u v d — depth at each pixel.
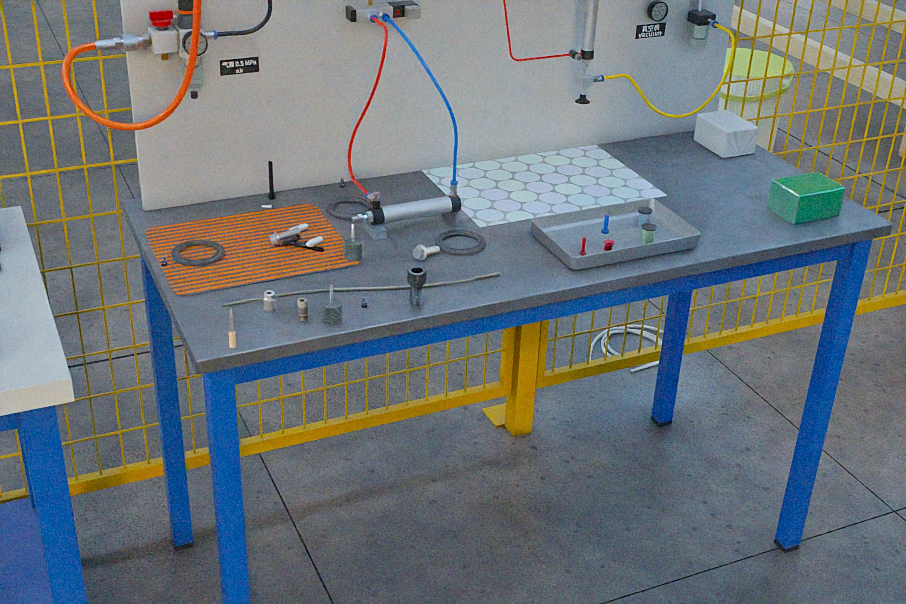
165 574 2.421
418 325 1.805
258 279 1.882
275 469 2.736
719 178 2.306
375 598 2.381
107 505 2.604
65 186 4.064
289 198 2.158
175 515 2.438
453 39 2.183
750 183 2.289
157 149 2.046
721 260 2.010
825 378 2.314
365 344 1.818
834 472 2.797
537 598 2.397
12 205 3.919
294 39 2.054
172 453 2.361
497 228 2.078
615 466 2.789
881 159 4.531
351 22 2.083
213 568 2.441
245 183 2.146
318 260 1.946
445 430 2.892
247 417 2.912
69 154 4.309
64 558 1.792
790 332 3.362
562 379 2.874
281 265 1.926
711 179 2.300
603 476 2.754
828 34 5.979
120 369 3.080
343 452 2.801
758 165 2.370
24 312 1.772
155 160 2.054
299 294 1.848
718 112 2.459
